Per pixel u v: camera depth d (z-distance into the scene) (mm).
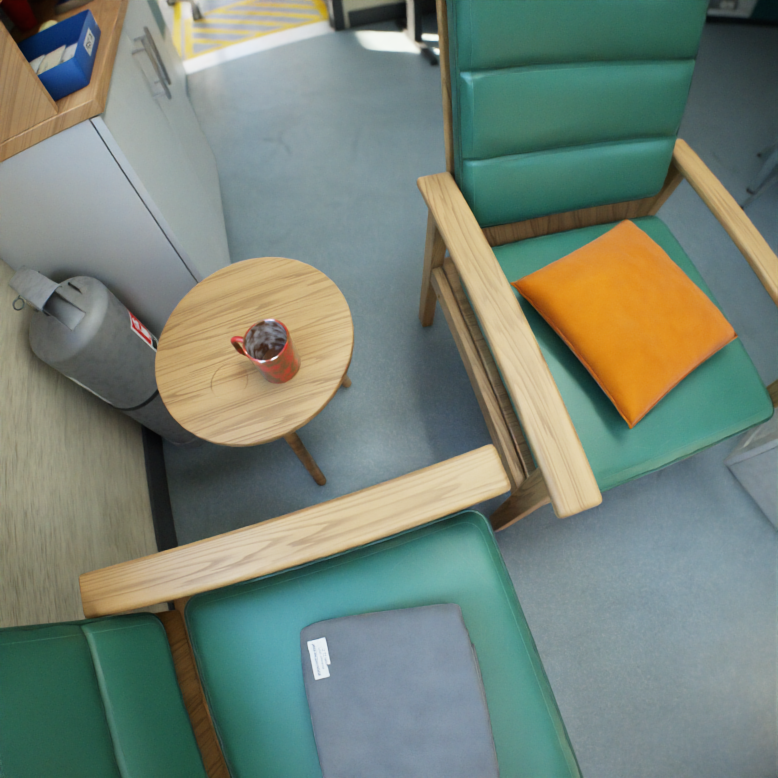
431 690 561
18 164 594
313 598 683
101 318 759
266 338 773
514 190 815
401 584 683
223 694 629
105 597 564
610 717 928
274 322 730
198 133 1408
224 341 826
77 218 742
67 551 728
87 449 908
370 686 567
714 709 897
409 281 1451
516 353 671
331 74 1988
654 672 959
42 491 714
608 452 743
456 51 609
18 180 618
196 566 579
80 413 920
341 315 830
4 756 310
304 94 1929
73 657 450
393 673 571
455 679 563
